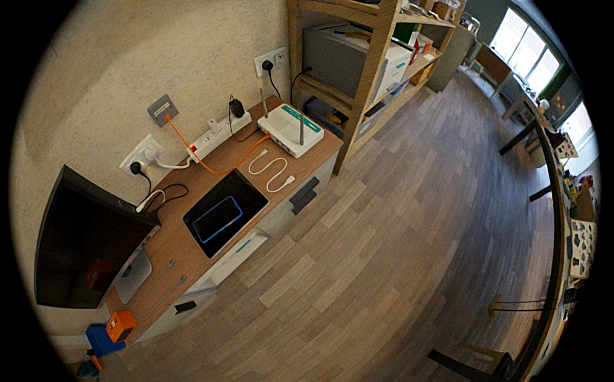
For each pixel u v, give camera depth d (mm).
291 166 544
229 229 457
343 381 579
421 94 1441
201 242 440
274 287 800
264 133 594
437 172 1074
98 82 160
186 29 259
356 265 847
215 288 720
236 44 405
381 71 446
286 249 876
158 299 366
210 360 601
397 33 539
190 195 502
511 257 783
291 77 683
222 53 398
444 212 957
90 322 323
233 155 559
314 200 980
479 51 1522
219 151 565
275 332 707
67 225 124
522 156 1285
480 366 420
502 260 788
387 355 635
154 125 389
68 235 128
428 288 779
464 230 906
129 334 278
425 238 895
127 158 361
